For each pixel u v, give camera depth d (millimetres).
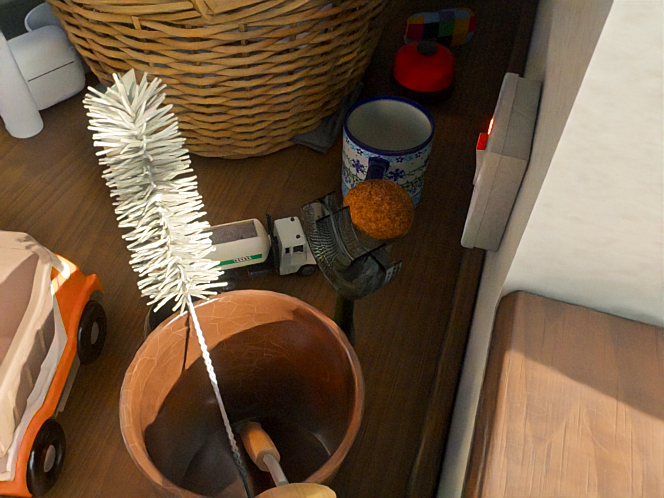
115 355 552
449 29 854
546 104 370
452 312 520
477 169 438
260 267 592
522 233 319
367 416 523
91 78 810
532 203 310
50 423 463
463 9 852
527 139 392
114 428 509
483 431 289
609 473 272
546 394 295
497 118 403
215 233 569
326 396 433
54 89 752
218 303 388
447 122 775
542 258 323
